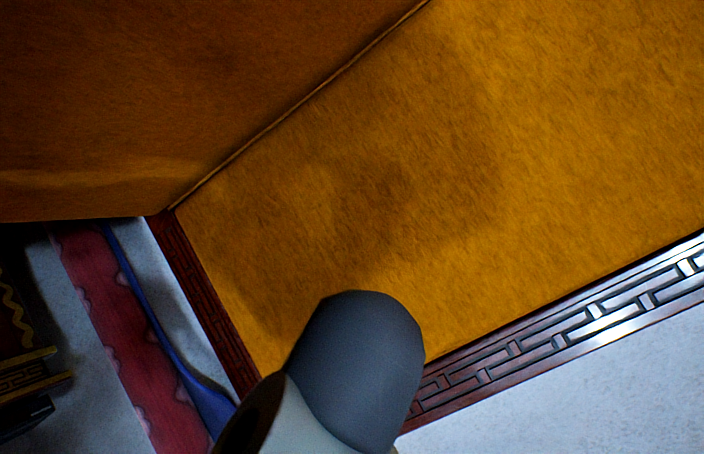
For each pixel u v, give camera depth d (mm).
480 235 699
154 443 895
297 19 596
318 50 692
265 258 838
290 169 804
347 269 782
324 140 777
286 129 802
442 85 700
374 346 81
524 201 673
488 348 725
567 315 684
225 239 865
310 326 87
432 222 723
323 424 75
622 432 753
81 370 1183
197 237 888
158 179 798
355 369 79
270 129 888
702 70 584
